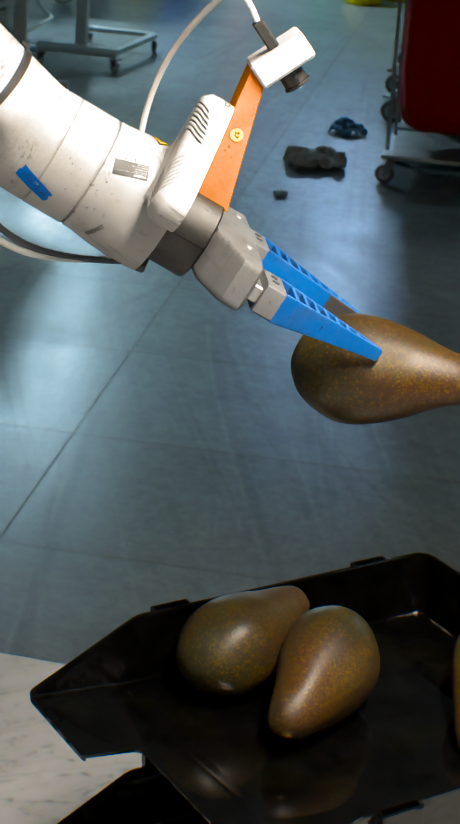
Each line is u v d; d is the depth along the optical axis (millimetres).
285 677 1103
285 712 1080
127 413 4217
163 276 5328
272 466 3952
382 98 8334
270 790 1056
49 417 4165
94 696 1145
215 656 1128
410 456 4054
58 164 1001
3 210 5972
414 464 4009
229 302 990
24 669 1647
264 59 1011
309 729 1087
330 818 1032
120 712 1129
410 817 964
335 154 6902
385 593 1269
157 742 1098
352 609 1256
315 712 1086
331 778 1072
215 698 1155
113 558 3461
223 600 1158
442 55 6496
